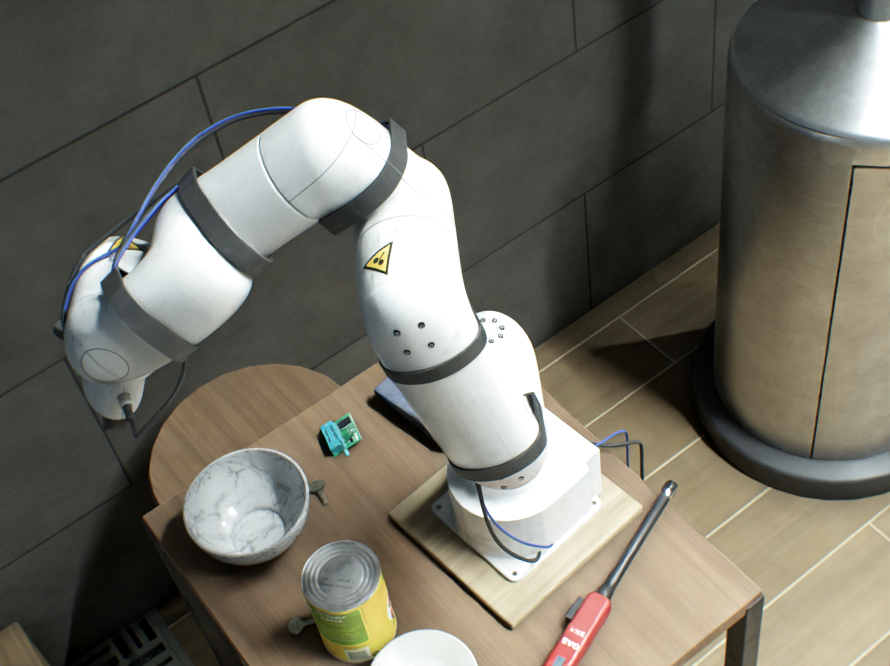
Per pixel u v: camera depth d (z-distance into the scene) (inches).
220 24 63.71
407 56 72.42
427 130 76.73
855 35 66.86
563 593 51.64
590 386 93.89
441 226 39.09
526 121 81.66
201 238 38.66
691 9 85.31
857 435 82.31
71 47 59.51
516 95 79.72
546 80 80.61
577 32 79.84
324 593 48.45
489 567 52.39
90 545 79.43
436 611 51.85
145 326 38.94
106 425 45.75
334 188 38.18
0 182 61.26
